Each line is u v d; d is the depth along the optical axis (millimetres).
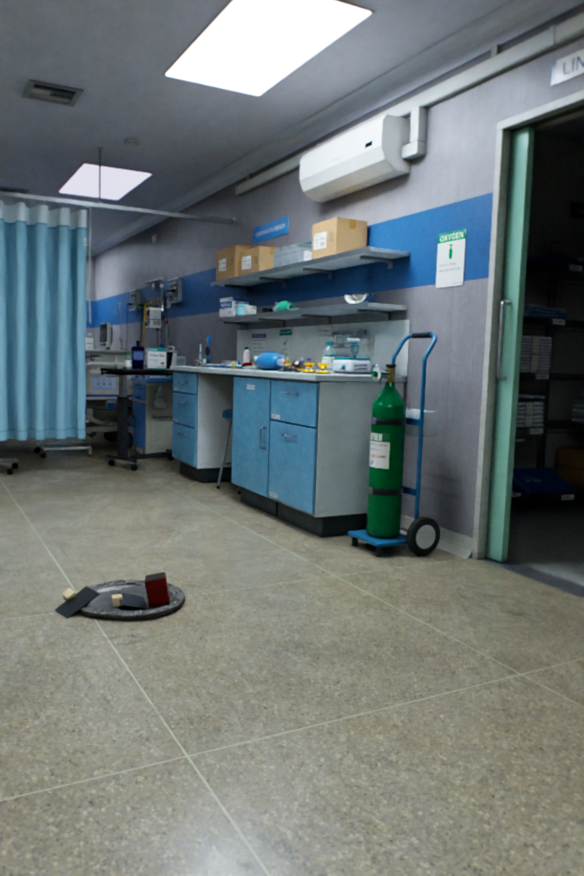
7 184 6804
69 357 5674
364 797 1565
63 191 7009
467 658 2336
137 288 8782
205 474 5504
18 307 5330
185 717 1895
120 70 4015
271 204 5477
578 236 5114
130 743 1757
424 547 3579
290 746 1767
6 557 3334
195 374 5386
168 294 7726
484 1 3126
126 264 9207
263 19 3348
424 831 1454
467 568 3387
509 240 3380
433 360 3817
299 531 4032
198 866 1333
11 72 4077
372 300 4172
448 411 3720
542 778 1655
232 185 6128
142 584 2936
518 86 3229
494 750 1773
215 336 6555
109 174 6308
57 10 3323
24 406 5438
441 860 1368
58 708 1920
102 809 1494
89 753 1706
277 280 5247
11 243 5370
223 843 1400
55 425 5671
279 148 5268
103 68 3993
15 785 1566
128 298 9158
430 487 3867
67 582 2996
